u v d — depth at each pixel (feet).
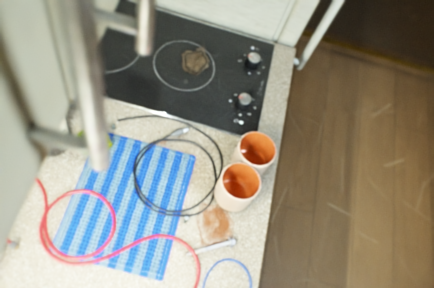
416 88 7.655
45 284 2.416
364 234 6.191
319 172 6.523
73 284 2.442
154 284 2.518
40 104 0.777
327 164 6.613
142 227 2.643
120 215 2.653
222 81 3.250
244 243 2.725
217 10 3.415
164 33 3.357
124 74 3.119
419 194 6.664
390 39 8.100
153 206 2.707
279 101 3.281
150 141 2.931
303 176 6.442
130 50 3.225
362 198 6.452
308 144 6.717
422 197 6.649
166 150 2.908
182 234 2.680
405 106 7.420
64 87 0.885
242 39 3.474
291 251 5.880
